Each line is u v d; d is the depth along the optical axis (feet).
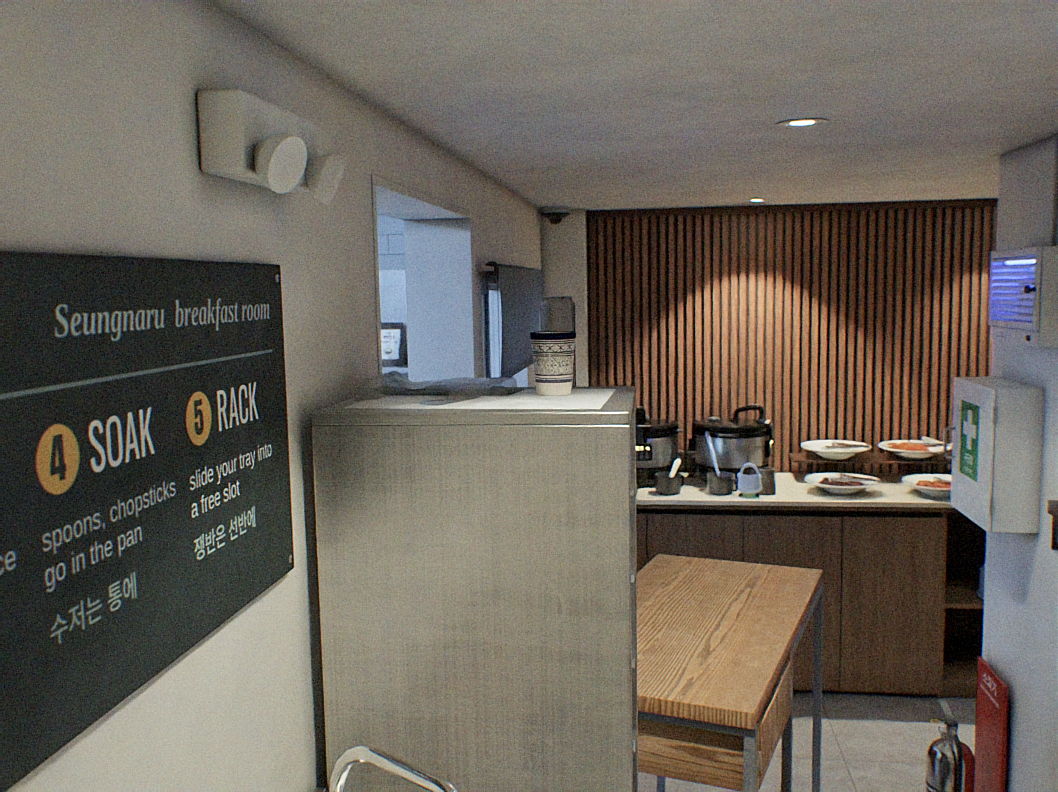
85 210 3.216
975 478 9.232
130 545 3.391
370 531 5.103
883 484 14.903
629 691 5.012
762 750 6.567
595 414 4.873
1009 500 8.852
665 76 5.766
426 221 9.763
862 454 15.498
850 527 13.907
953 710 13.656
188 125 3.922
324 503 5.120
